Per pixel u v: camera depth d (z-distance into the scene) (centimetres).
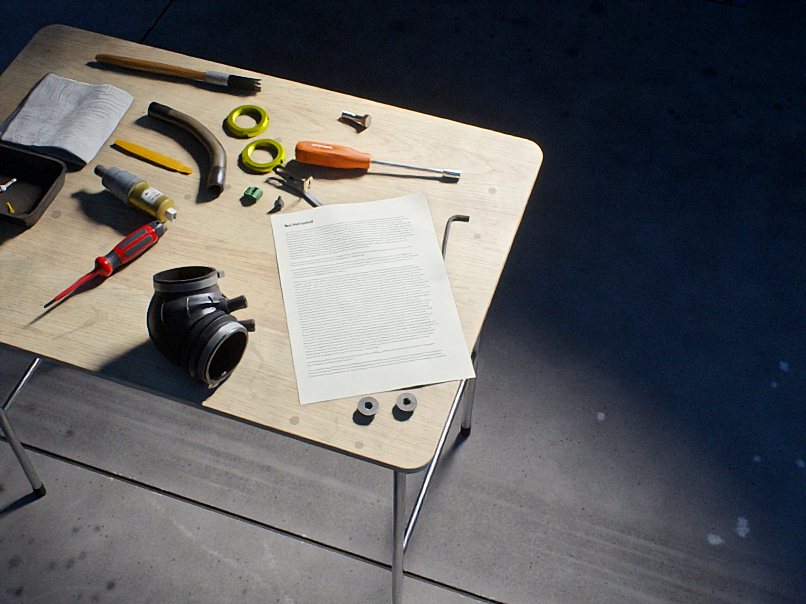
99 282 137.6
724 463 202.0
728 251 233.2
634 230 236.6
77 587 186.2
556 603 185.4
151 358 130.7
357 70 267.2
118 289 136.9
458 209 145.7
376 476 199.7
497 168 150.4
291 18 279.0
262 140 151.9
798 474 200.8
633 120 257.5
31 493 196.9
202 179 148.6
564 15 280.9
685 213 239.7
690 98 262.3
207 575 187.8
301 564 189.2
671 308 223.8
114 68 162.1
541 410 208.6
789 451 203.7
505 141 153.6
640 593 186.6
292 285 137.5
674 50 272.9
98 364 130.1
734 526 194.3
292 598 185.4
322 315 134.7
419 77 265.9
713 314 223.0
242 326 125.9
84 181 148.1
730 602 185.8
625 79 266.2
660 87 264.6
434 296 136.6
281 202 144.7
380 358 130.9
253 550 190.7
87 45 165.2
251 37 274.3
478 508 196.0
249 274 138.6
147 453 202.1
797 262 231.6
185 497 196.9
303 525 193.6
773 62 270.6
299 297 136.3
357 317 134.5
